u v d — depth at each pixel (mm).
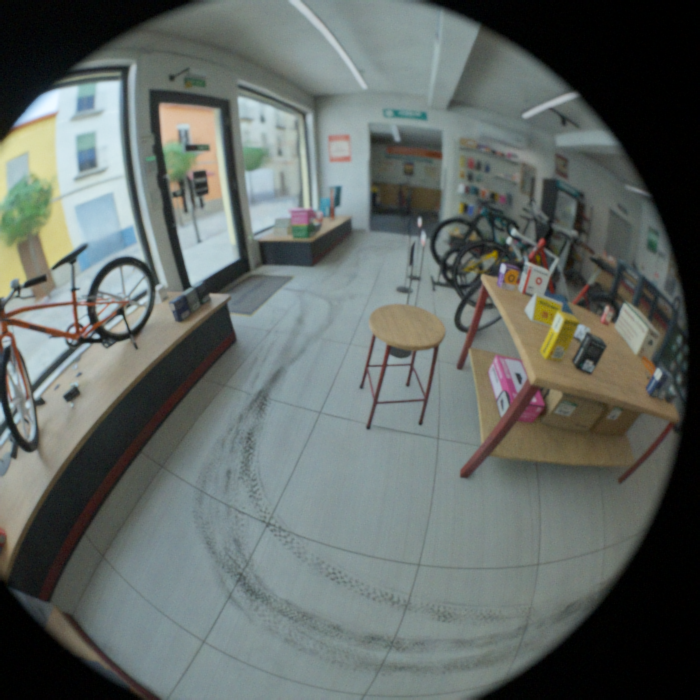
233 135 1820
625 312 549
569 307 779
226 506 875
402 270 2718
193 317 1355
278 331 1829
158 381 1146
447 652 306
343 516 834
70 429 725
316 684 283
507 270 848
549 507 634
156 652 296
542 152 1839
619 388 371
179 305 1287
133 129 905
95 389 920
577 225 2232
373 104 2666
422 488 882
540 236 2796
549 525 568
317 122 3237
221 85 1285
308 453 1066
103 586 468
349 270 2733
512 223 1254
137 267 1115
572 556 379
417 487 890
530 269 792
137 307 1568
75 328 844
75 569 470
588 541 377
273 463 1034
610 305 811
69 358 1125
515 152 2186
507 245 1510
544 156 1870
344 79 2050
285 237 2777
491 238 3351
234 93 1488
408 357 1520
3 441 564
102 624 300
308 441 1115
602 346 385
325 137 3426
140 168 1143
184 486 935
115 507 801
